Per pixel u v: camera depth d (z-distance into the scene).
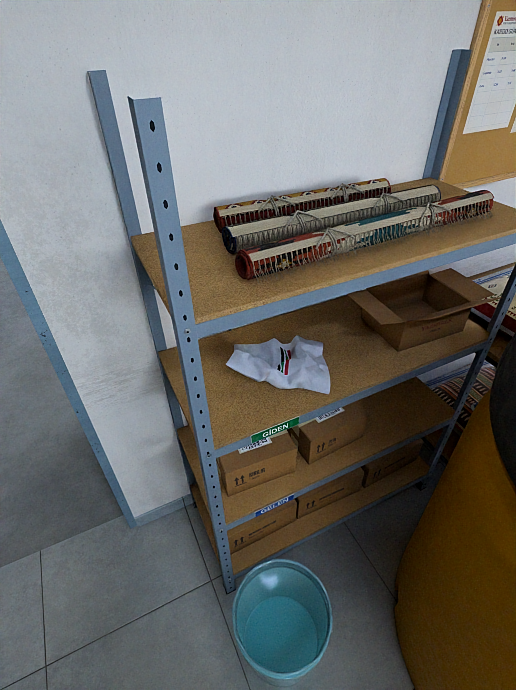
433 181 1.281
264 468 1.241
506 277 1.521
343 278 0.820
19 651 1.386
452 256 0.936
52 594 1.521
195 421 0.866
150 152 0.522
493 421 0.844
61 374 1.131
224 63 0.870
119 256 1.012
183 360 0.751
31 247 0.910
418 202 1.036
